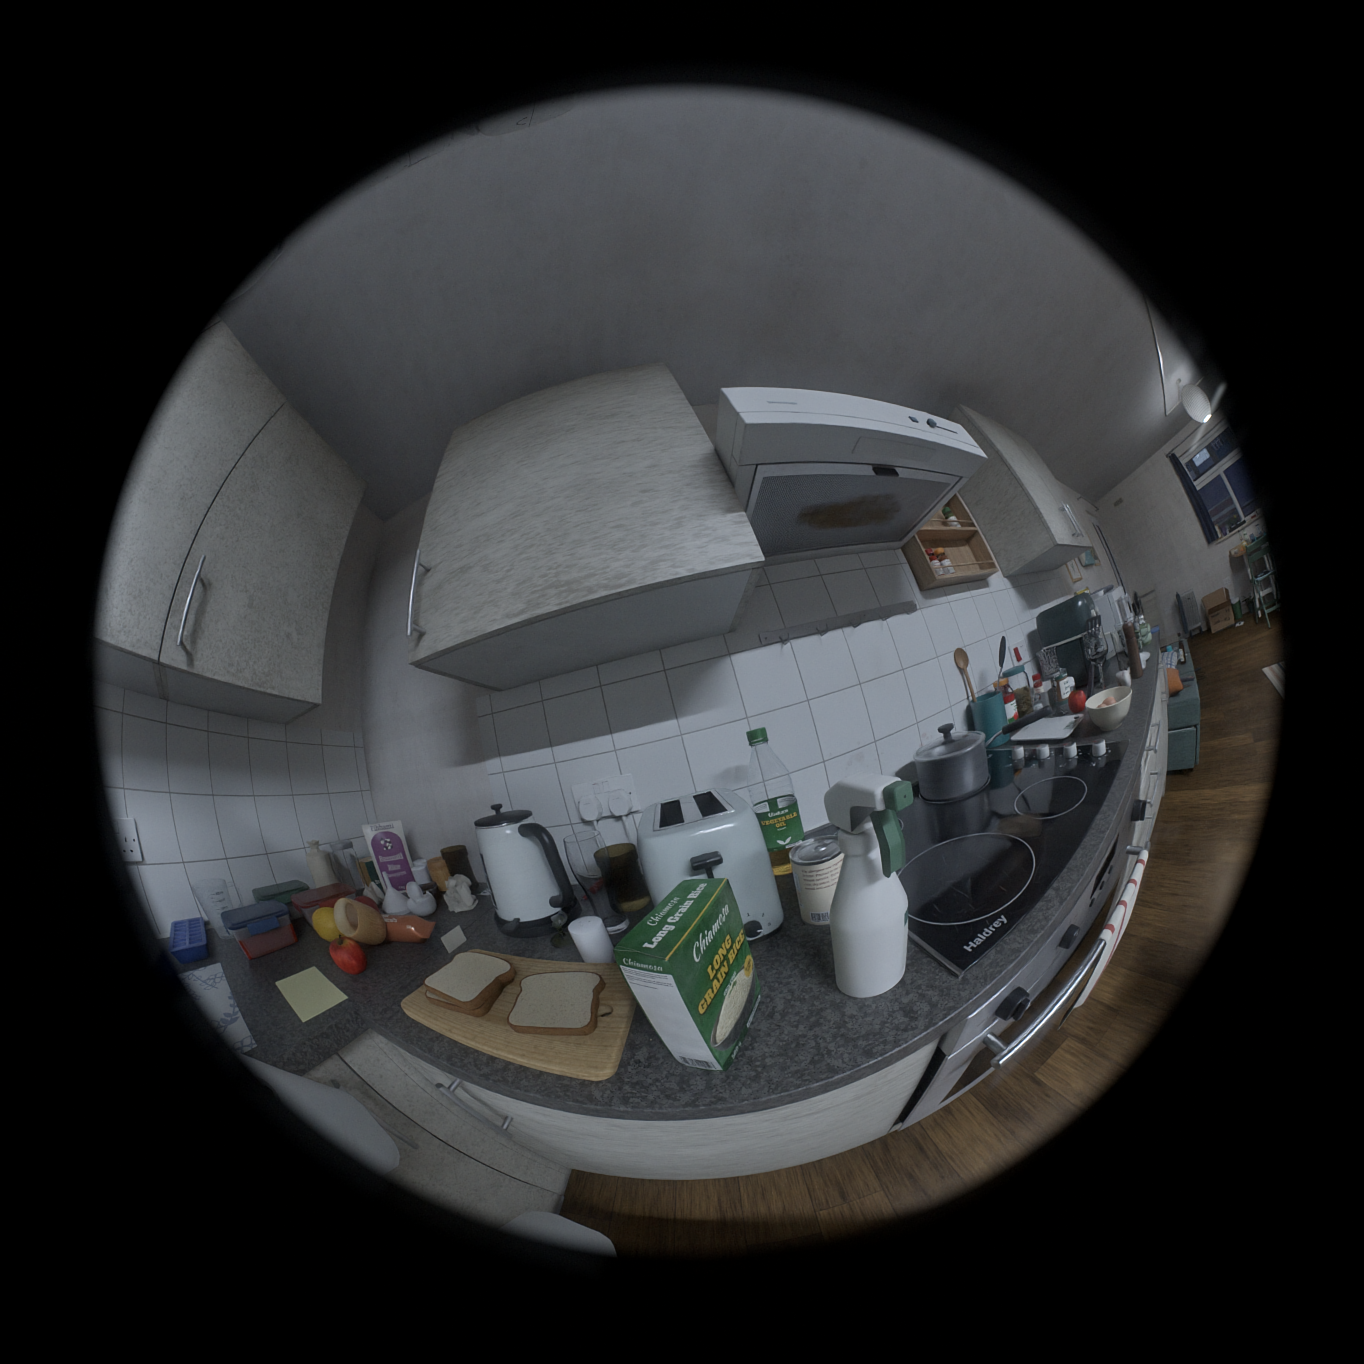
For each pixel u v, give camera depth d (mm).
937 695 712
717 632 716
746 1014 161
